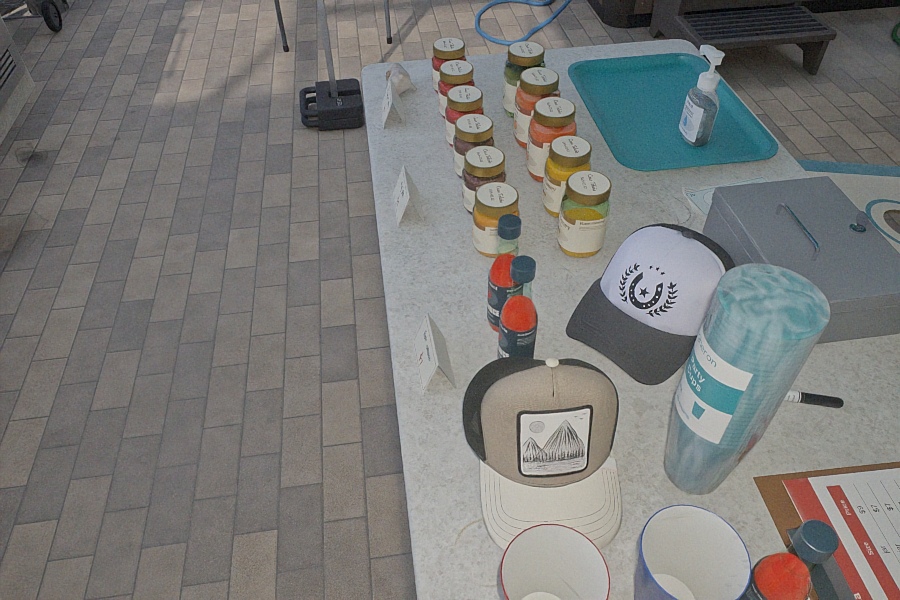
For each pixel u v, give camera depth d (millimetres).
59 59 3152
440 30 3305
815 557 524
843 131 2613
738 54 3076
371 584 1423
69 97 2899
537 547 625
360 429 1694
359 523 1519
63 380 1819
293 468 1620
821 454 786
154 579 1438
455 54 1315
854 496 744
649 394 850
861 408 830
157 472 1618
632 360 853
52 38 3312
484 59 1493
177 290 2056
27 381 1819
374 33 3294
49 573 1451
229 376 1819
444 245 1056
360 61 3090
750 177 1169
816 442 797
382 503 1552
